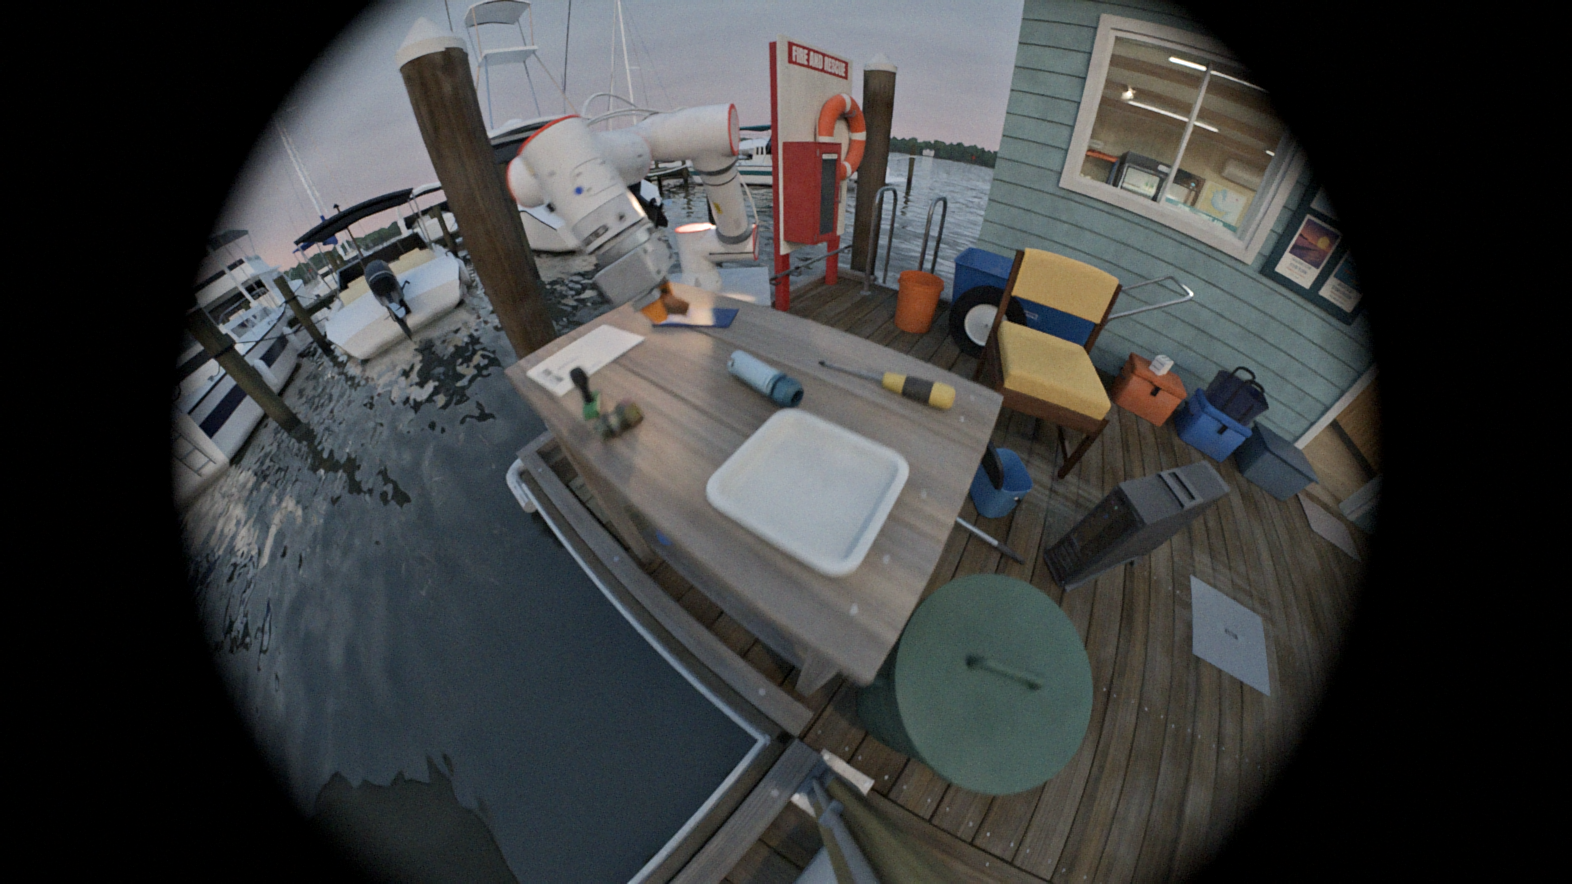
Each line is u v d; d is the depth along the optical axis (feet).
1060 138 4.491
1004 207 6.169
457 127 2.348
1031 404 4.035
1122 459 4.741
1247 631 2.387
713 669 2.893
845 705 2.811
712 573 1.072
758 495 1.192
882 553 1.044
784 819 2.112
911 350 6.927
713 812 2.154
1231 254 3.405
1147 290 5.060
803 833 2.021
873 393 1.582
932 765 1.210
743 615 3.100
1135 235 4.647
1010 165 5.491
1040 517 4.103
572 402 1.598
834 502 1.166
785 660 3.134
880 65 5.651
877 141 7.114
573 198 0.909
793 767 2.284
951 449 1.336
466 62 2.007
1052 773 1.072
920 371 1.706
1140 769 1.844
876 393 1.582
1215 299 4.073
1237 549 3.237
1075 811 1.773
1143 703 2.285
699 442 1.387
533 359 1.927
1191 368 5.094
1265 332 3.531
